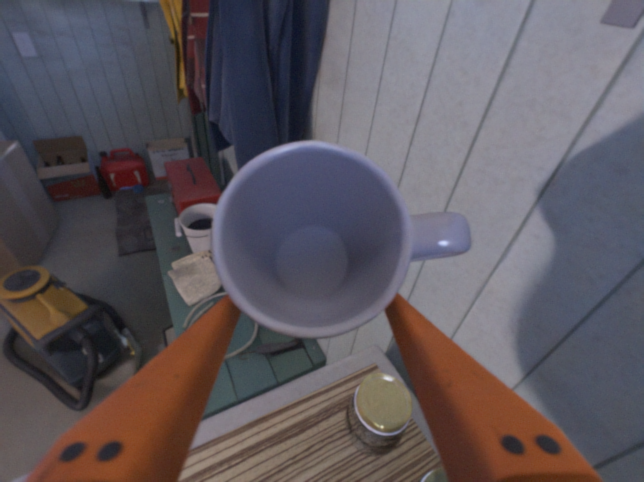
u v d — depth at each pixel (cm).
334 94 61.5
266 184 16.2
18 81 191.5
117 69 208.6
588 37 26.7
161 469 7.6
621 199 27.2
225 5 53.4
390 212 14.9
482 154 37.4
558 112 29.8
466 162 39.7
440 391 9.2
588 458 35.1
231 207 14.3
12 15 175.1
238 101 61.7
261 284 19.0
